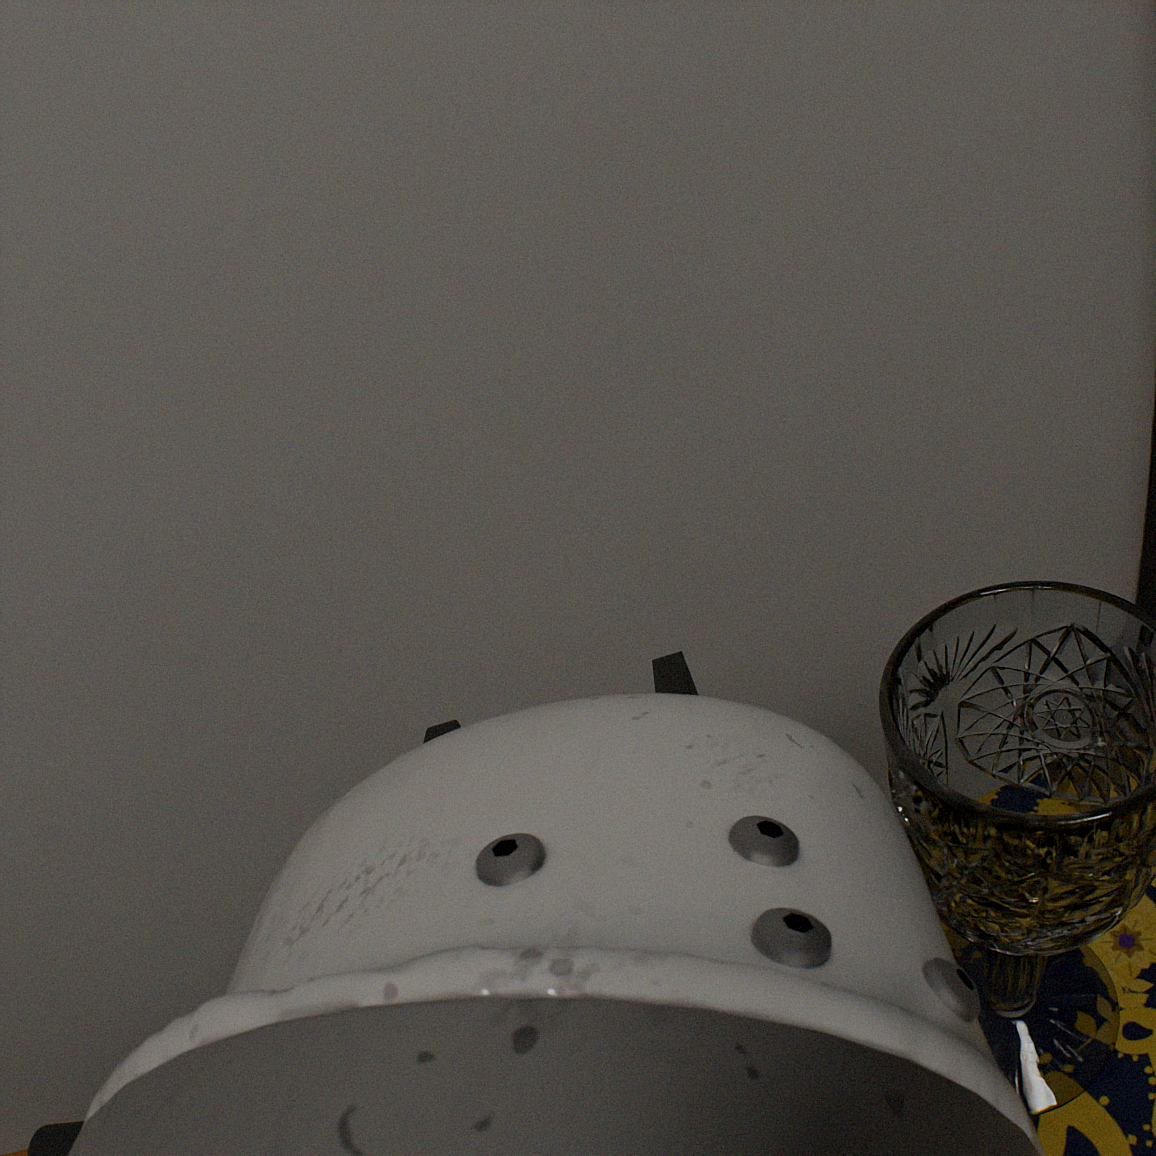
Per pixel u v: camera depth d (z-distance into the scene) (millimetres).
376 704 264
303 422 216
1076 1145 268
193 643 237
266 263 194
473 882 80
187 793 262
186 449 211
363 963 76
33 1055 304
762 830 81
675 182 210
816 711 318
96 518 212
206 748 255
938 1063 56
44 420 197
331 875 91
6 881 260
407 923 78
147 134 173
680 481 254
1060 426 283
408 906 80
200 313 196
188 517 219
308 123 182
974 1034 70
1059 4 209
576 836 83
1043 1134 274
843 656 308
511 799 89
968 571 304
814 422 256
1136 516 317
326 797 277
